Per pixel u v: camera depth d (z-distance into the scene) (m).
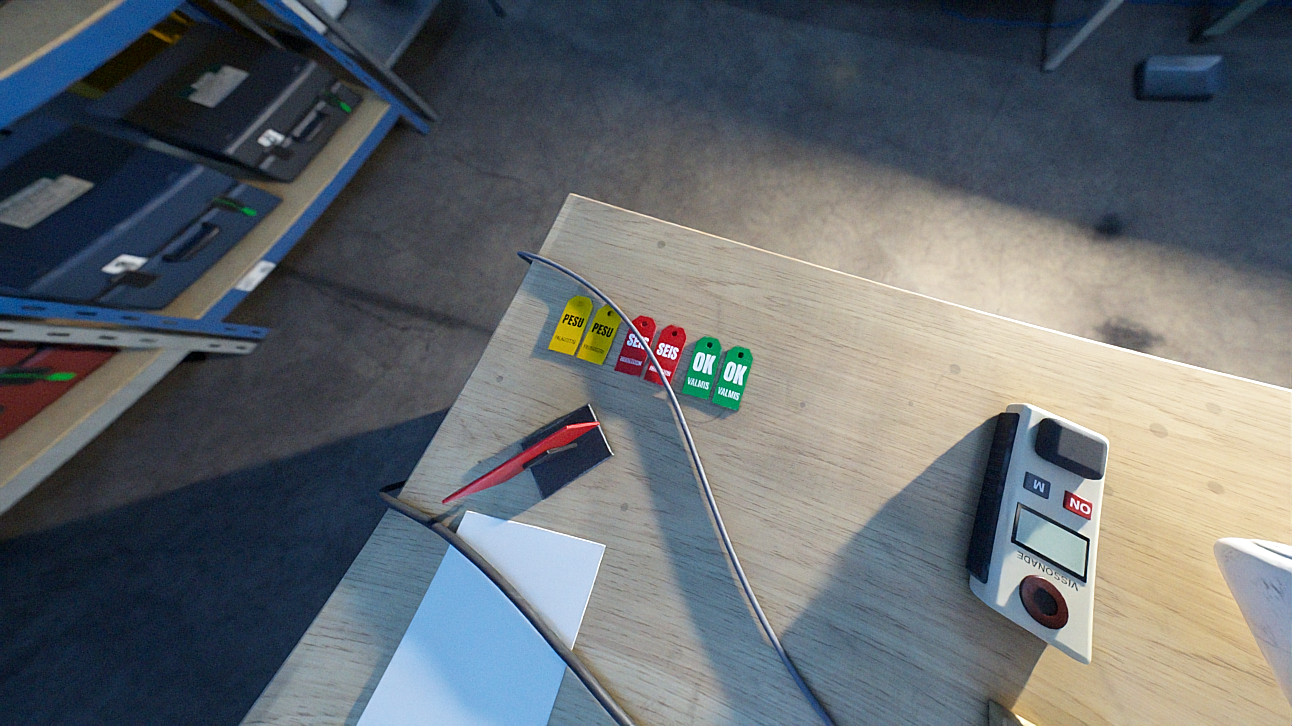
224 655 1.093
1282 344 1.315
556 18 1.784
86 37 0.980
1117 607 0.341
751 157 1.558
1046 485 0.337
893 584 0.341
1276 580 0.287
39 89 0.956
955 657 0.328
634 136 1.592
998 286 1.378
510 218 1.472
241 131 1.224
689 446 0.371
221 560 1.151
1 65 0.936
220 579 1.139
